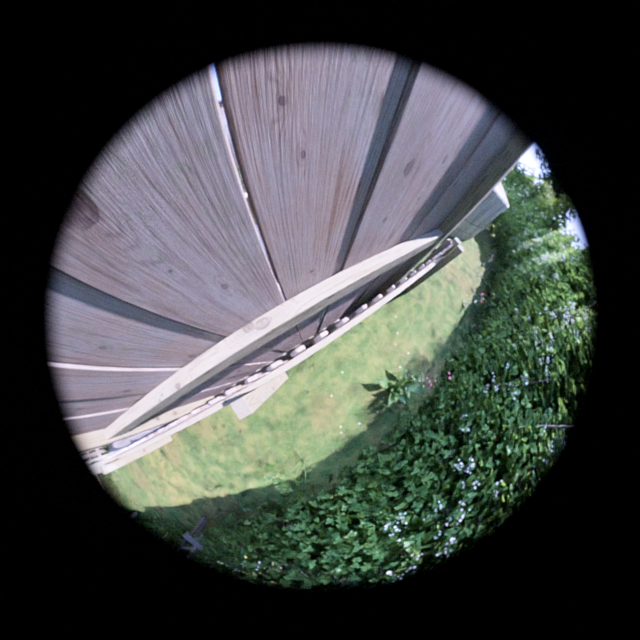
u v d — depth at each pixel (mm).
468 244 2653
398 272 798
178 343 158
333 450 1172
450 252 995
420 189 157
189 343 179
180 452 890
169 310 104
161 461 740
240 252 116
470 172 140
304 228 143
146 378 143
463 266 2256
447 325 1744
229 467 965
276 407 1273
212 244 89
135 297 64
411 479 599
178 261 78
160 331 115
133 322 77
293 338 684
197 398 580
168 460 790
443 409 982
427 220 300
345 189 116
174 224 55
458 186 185
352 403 1352
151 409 172
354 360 1489
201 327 166
